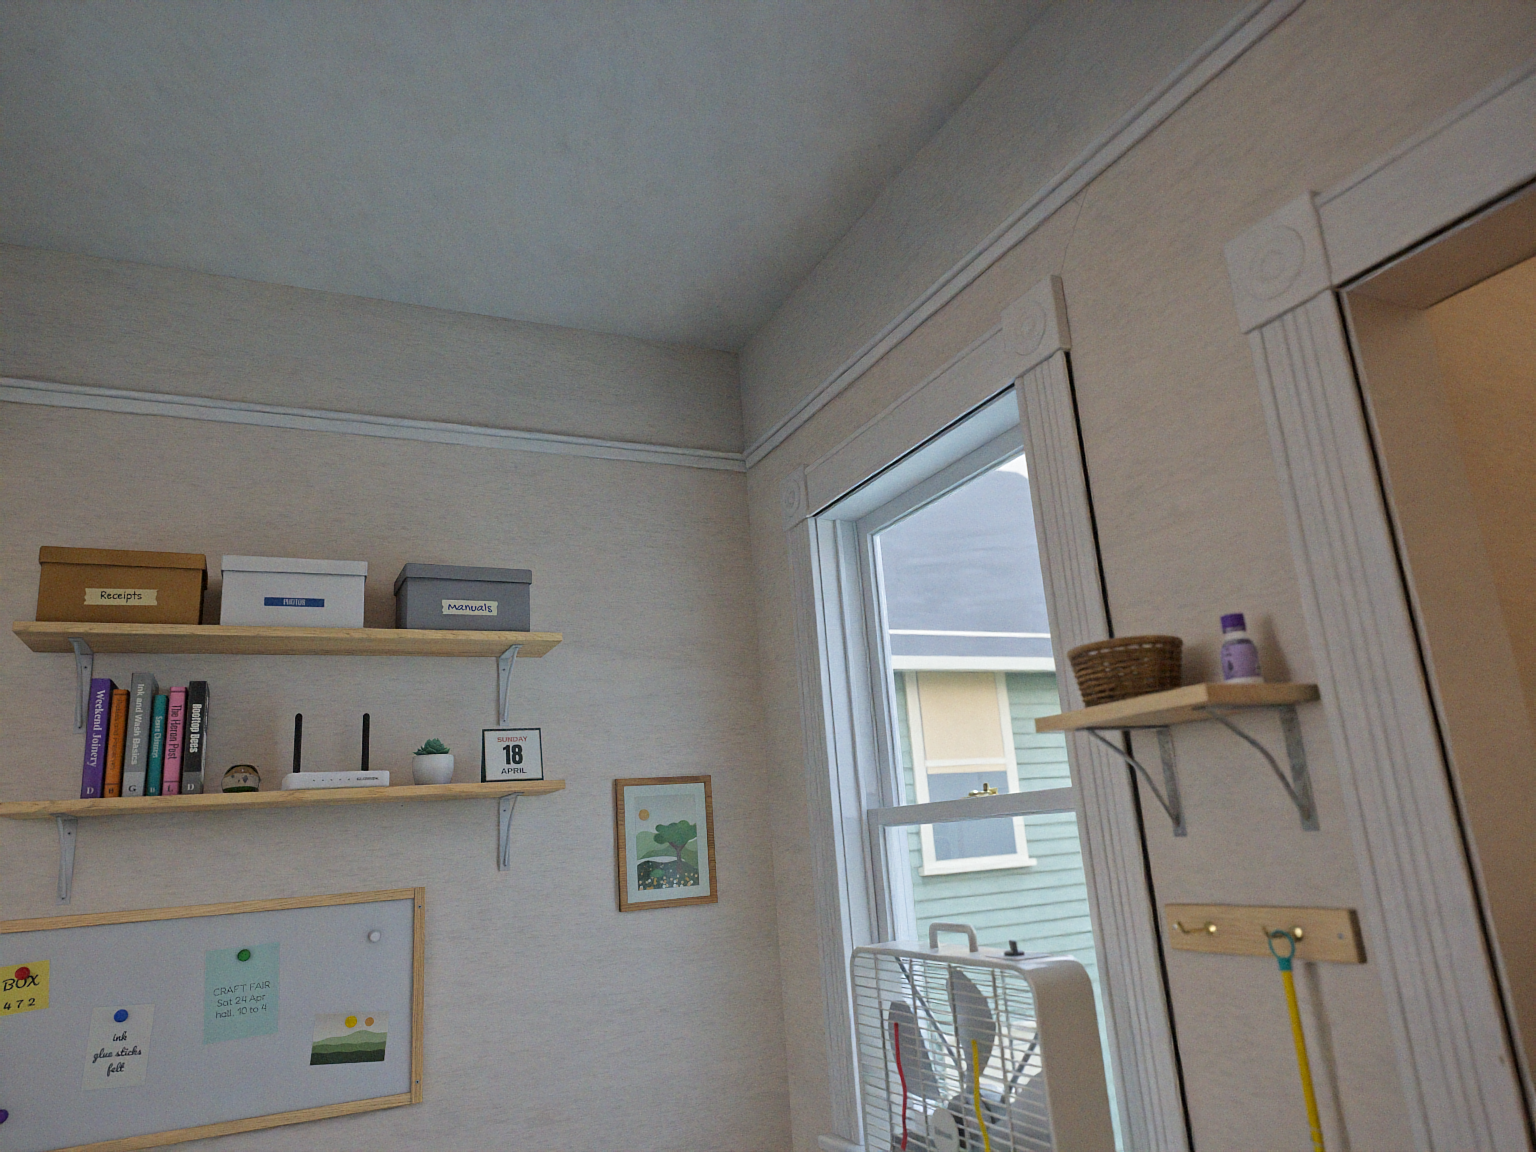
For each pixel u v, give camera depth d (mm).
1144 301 1534
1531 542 1328
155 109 1848
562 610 2505
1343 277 1222
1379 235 1188
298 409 2341
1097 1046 1433
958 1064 1560
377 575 2342
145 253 2266
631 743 2493
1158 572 1486
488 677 2389
